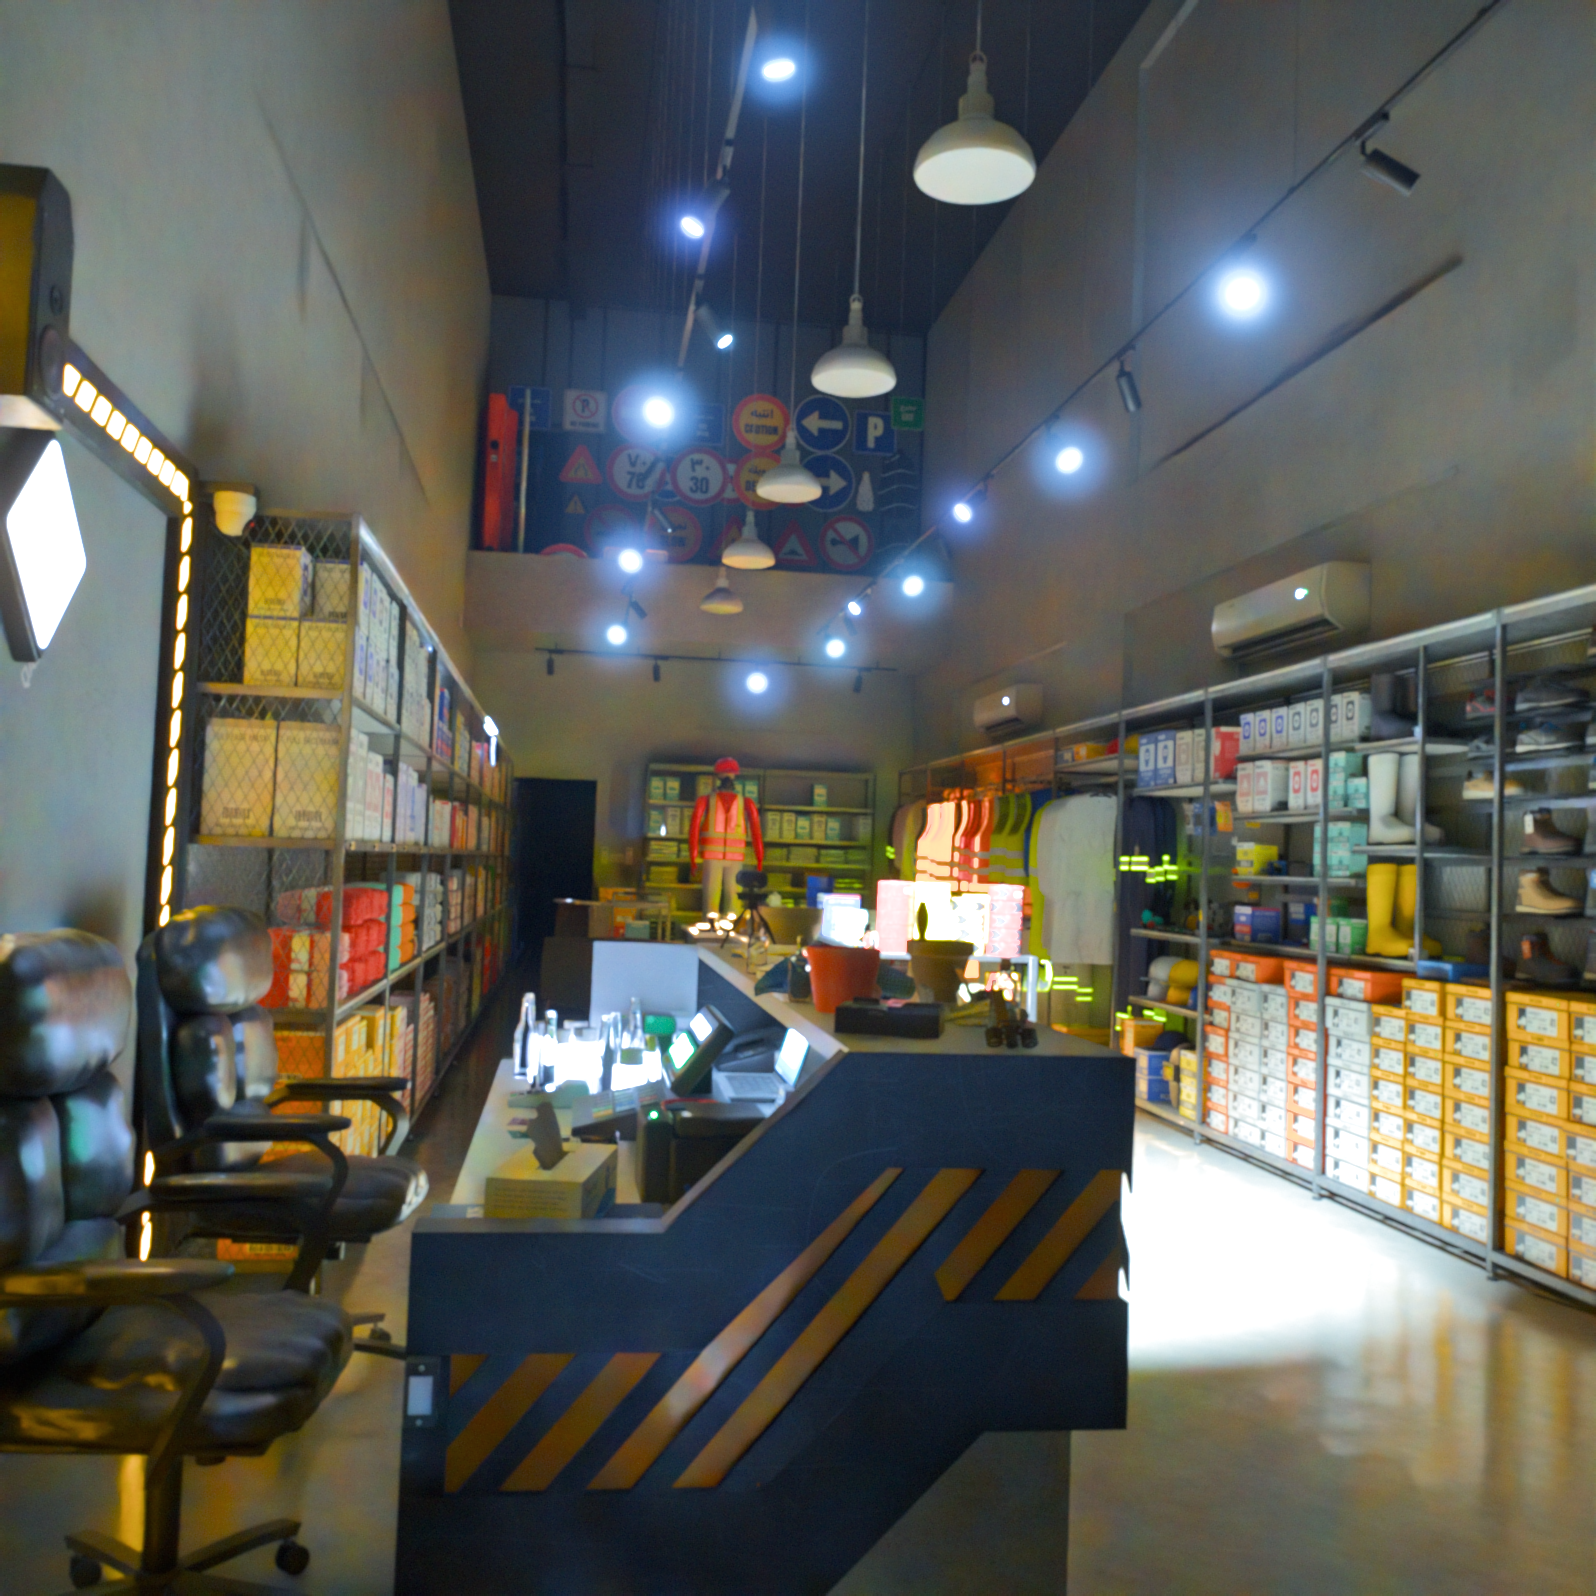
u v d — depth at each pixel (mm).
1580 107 5375
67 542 2989
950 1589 1749
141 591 3671
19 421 2402
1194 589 8768
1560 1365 4006
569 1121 2907
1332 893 6881
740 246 13812
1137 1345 4039
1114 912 8353
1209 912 7666
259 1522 2781
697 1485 1675
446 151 10383
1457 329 6082
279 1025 4292
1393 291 6716
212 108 4196
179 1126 3307
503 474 14062
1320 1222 5603
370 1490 2939
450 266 11013
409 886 6138
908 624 14182
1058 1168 1737
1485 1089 4972
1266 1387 3741
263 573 4204
